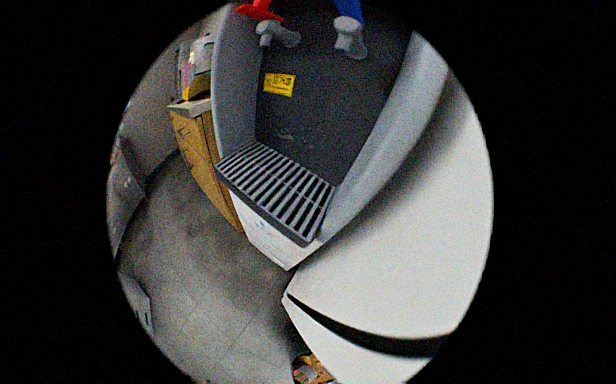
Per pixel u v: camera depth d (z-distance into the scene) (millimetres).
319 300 215
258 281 719
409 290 54
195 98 209
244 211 399
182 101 228
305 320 194
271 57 137
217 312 476
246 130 277
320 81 150
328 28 54
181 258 567
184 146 491
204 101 180
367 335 64
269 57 137
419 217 86
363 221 254
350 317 102
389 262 106
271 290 706
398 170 177
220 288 594
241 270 726
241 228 828
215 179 401
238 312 539
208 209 896
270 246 504
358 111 156
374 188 111
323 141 234
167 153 906
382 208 192
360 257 183
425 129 94
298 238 194
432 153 77
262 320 556
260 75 179
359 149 202
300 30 71
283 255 481
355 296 126
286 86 182
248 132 289
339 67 115
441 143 56
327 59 111
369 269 138
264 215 211
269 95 213
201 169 441
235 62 107
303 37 85
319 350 86
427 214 73
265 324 542
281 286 740
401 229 113
